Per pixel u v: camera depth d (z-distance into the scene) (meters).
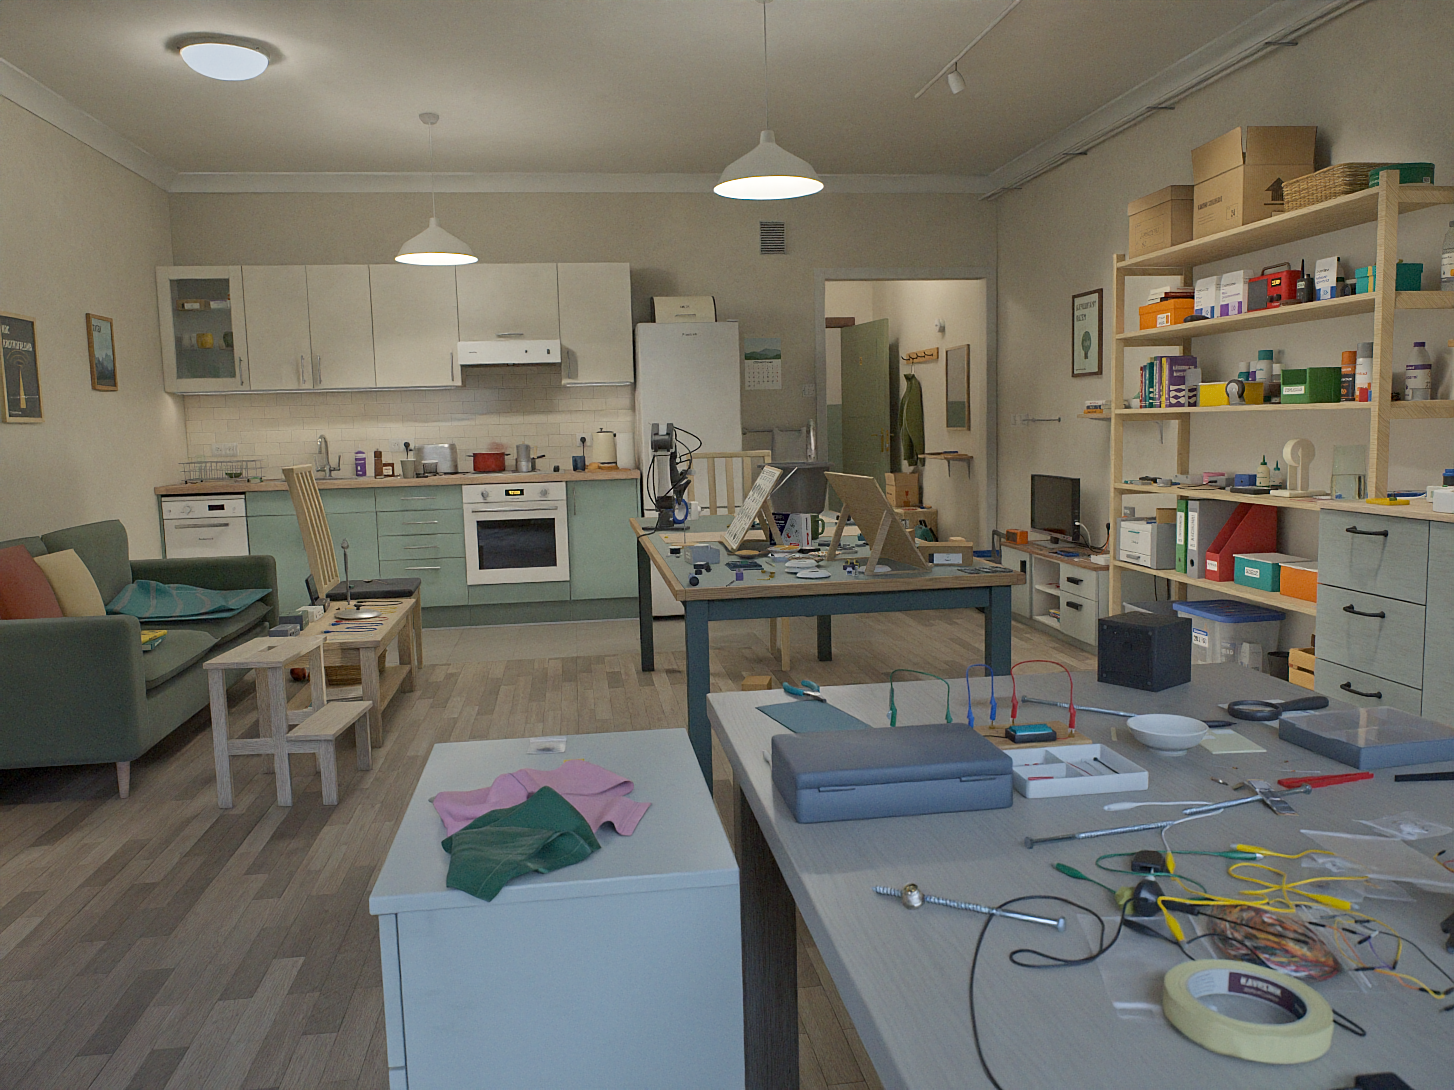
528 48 4.619
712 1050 1.256
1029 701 1.706
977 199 7.378
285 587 6.463
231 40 4.402
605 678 5.275
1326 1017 0.772
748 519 3.847
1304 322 4.357
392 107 5.409
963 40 4.662
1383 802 1.241
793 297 7.277
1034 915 0.966
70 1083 2.069
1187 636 1.799
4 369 4.610
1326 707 1.639
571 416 7.152
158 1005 2.347
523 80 5.044
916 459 9.179
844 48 4.725
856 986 0.872
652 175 6.981
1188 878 1.034
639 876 1.220
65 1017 2.307
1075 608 5.541
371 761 3.957
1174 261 4.906
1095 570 5.363
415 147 6.189
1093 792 1.293
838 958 0.928
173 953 2.582
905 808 1.236
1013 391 7.257
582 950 1.222
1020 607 6.295
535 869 1.219
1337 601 3.368
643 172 6.962
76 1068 2.118
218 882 2.986
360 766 3.939
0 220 4.668
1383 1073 0.718
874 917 0.991
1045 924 0.960
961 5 4.262
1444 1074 0.734
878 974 0.889
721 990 1.250
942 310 8.555
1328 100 4.173
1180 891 1.027
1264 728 1.541
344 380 6.625
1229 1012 0.818
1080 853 1.122
